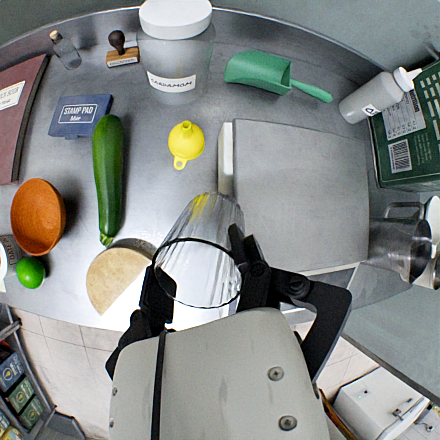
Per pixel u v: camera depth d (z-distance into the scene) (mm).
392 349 430
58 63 264
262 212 238
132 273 267
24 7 112
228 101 320
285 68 310
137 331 104
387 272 383
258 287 90
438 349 255
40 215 262
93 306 259
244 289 94
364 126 370
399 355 391
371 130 374
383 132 330
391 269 258
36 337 985
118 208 268
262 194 238
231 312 282
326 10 207
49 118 268
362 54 274
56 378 993
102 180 250
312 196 249
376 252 281
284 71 317
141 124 298
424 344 312
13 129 234
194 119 311
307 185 248
